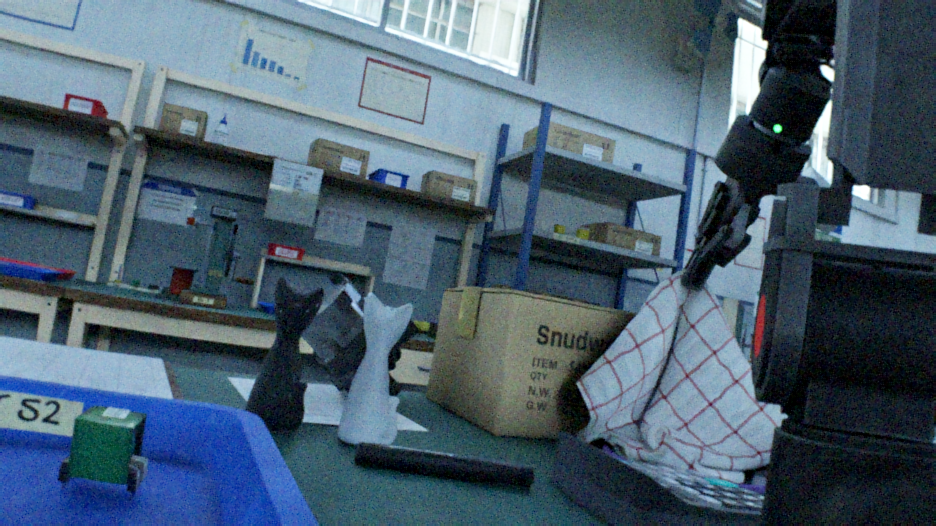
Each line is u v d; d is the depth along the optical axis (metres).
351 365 0.653
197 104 2.507
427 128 2.900
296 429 0.483
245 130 2.579
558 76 3.199
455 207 2.703
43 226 2.259
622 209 3.325
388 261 2.797
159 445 0.338
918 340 0.207
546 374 0.608
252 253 2.570
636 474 0.355
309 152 2.594
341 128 2.739
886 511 0.179
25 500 0.238
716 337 0.608
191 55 2.503
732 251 0.561
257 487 0.245
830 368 0.218
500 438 0.582
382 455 0.409
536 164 2.599
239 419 0.344
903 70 0.208
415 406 0.687
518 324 0.599
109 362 0.596
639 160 3.383
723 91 3.651
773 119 0.526
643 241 2.926
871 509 0.180
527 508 0.374
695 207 3.527
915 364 0.207
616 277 3.292
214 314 1.814
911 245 4.378
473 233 2.906
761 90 0.538
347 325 0.649
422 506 0.345
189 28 2.502
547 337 0.610
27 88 2.247
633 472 0.357
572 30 3.244
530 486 0.426
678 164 3.490
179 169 2.471
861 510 0.181
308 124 2.683
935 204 0.219
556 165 2.818
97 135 2.350
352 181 2.475
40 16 2.268
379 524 0.306
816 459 0.215
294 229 2.641
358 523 0.302
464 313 0.693
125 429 0.258
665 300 0.624
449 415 0.664
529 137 2.904
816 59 0.499
